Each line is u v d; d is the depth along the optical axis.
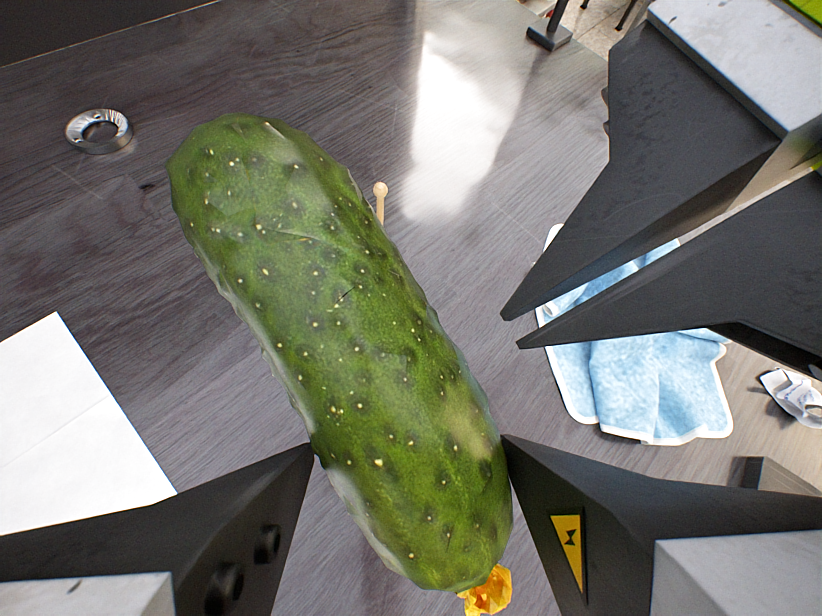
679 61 0.065
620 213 0.071
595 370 0.334
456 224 0.403
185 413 0.289
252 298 0.072
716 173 0.060
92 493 0.259
